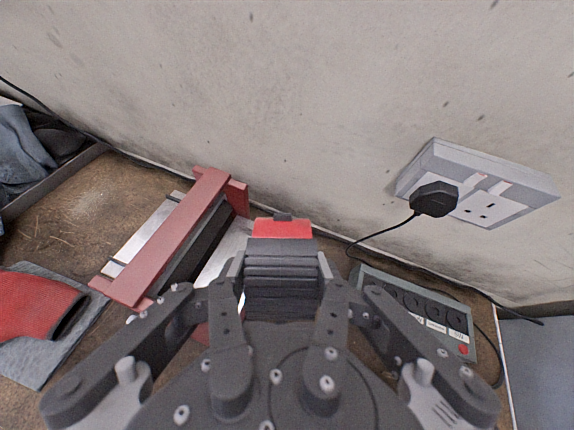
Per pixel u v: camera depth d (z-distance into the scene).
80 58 0.376
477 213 0.284
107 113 0.481
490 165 0.243
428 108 0.241
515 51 0.183
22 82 0.507
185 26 0.267
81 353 0.348
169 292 0.102
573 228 0.292
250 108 0.329
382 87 0.241
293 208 0.513
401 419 0.056
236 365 0.061
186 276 0.311
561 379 0.381
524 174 0.242
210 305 0.087
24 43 0.398
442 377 0.067
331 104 0.278
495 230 0.344
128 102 0.424
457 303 0.407
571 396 0.362
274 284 0.129
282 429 0.053
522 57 0.184
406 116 0.256
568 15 0.159
